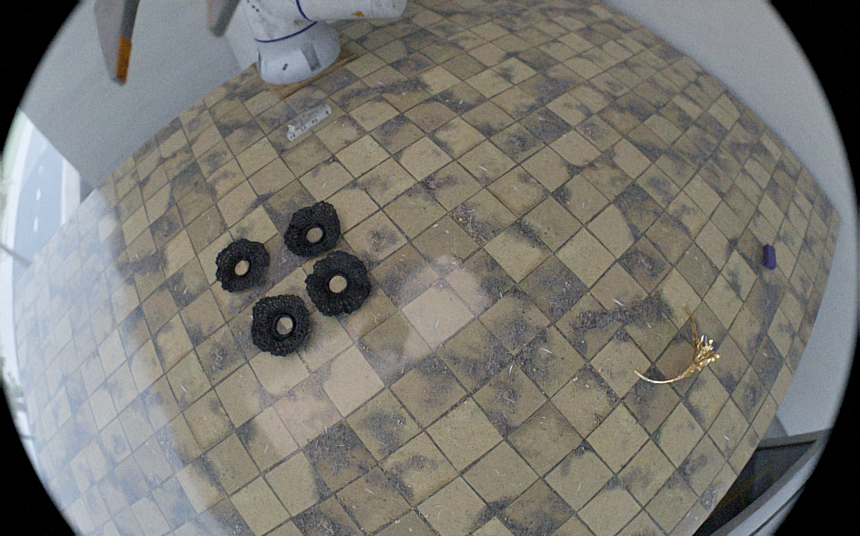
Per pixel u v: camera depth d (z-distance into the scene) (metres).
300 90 0.745
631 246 0.557
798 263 0.516
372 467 0.458
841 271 0.624
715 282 0.521
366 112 0.698
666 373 0.475
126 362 0.527
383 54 0.775
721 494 0.384
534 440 0.459
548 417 0.469
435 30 0.806
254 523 0.425
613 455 0.438
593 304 0.525
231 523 0.423
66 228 0.671
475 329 0.524
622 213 0.581
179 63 1.767
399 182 0.626
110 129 1.704
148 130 1.939
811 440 0.444
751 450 0.402
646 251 0.552
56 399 0.497
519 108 0.681
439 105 0.693
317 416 0.488
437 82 0.722
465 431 0.471
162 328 0.550
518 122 0.667
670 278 0.531
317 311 0.547
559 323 0.519
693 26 0.705
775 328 0.475
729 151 0.630
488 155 0.638
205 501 0.436
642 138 0.644
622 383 0.477
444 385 0.497
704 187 0.595
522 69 0.730
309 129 0.692
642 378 0.476
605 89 0.702
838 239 0.602
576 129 0.656
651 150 0.632
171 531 0.410
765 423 0.414
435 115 0.683
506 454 0.455
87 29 1.124
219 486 0.447
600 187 0.602
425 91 0.712
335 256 0.564
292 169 0.655
